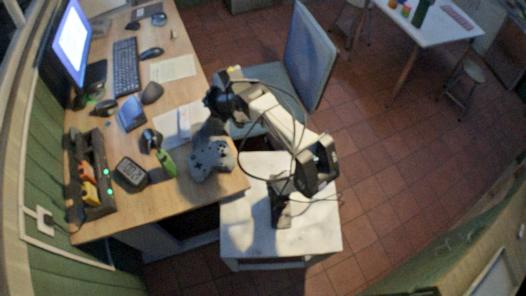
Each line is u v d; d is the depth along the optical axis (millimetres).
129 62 1224
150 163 961
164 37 1346
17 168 617
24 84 761
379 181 1683
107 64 1248
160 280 1386
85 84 1177
